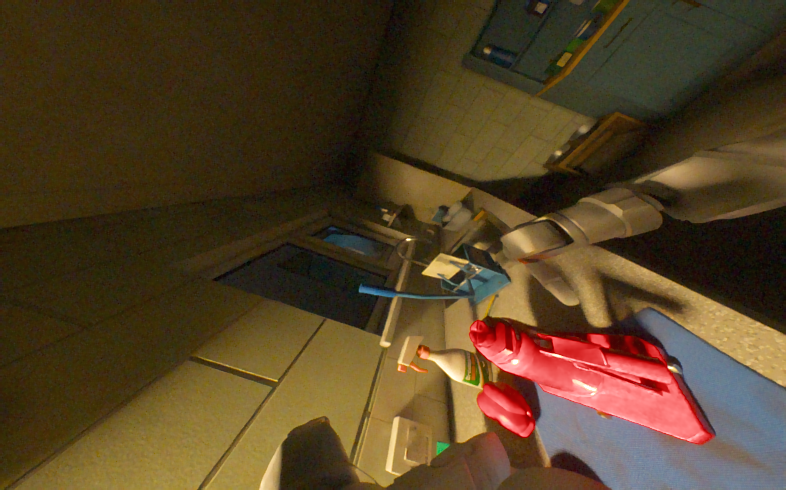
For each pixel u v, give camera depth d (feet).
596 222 0.549
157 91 1.980
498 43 4.471
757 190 0.389
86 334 1.217
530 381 1.081
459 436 1.293
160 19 1.753
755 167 0.394
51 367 1.053
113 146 1.925
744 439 0.517
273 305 1.827
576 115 5.026
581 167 5.647
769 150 0.394
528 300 1.417
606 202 0.541
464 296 1.646
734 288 2.180
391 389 1.501
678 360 0.682
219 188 3.172
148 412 1.027
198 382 1.192
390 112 5.774
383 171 5.434
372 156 5.230
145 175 2.263
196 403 1.112
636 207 0.498
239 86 2.607
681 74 3.544
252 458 1.005
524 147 5.681
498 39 4.433
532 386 1.058
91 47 1.539
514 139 5.606
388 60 5.058
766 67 3.060
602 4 3.392
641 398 0.677
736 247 2.329
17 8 1.247
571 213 0.593
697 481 0.540
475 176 6.458
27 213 1.704
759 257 2.149
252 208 3.344
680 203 0.482
